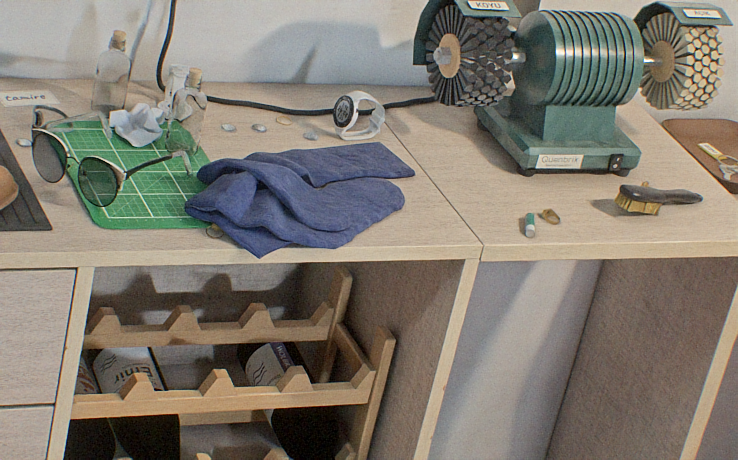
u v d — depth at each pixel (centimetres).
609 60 249.1
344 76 263.5
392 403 251.1
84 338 248.9
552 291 295.7
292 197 226.8
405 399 247.8
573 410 303.9
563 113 252.2
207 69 255.2
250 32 254.9
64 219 218.4
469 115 263.5
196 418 261.8
